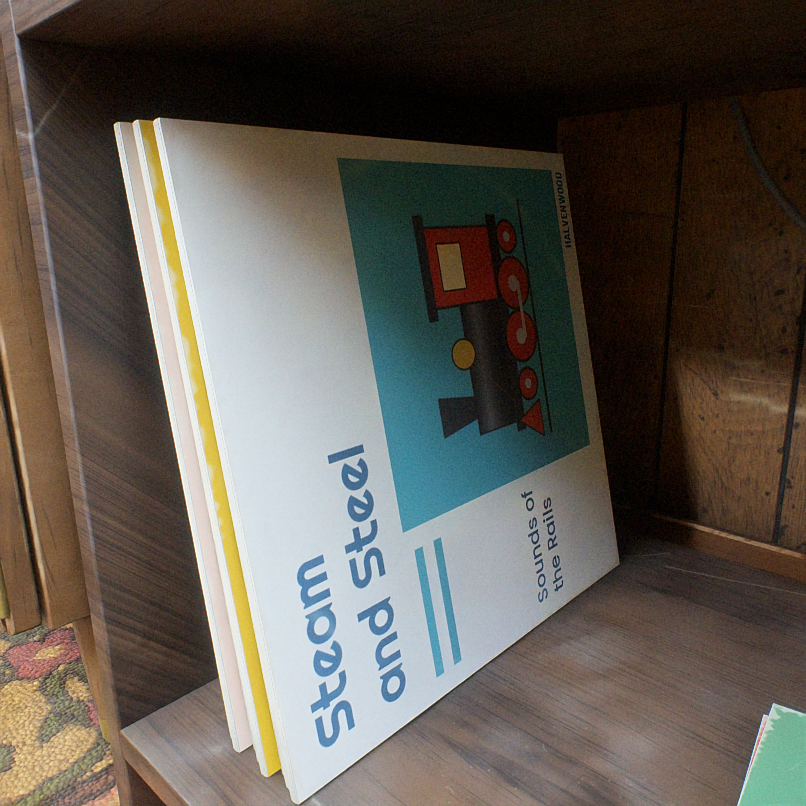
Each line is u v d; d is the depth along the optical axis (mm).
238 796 334
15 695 529
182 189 297
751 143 488
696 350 576
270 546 321
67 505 392
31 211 317
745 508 574
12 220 349
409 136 462
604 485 532
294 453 332
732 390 562
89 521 348
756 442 557
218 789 338
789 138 499
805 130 492
